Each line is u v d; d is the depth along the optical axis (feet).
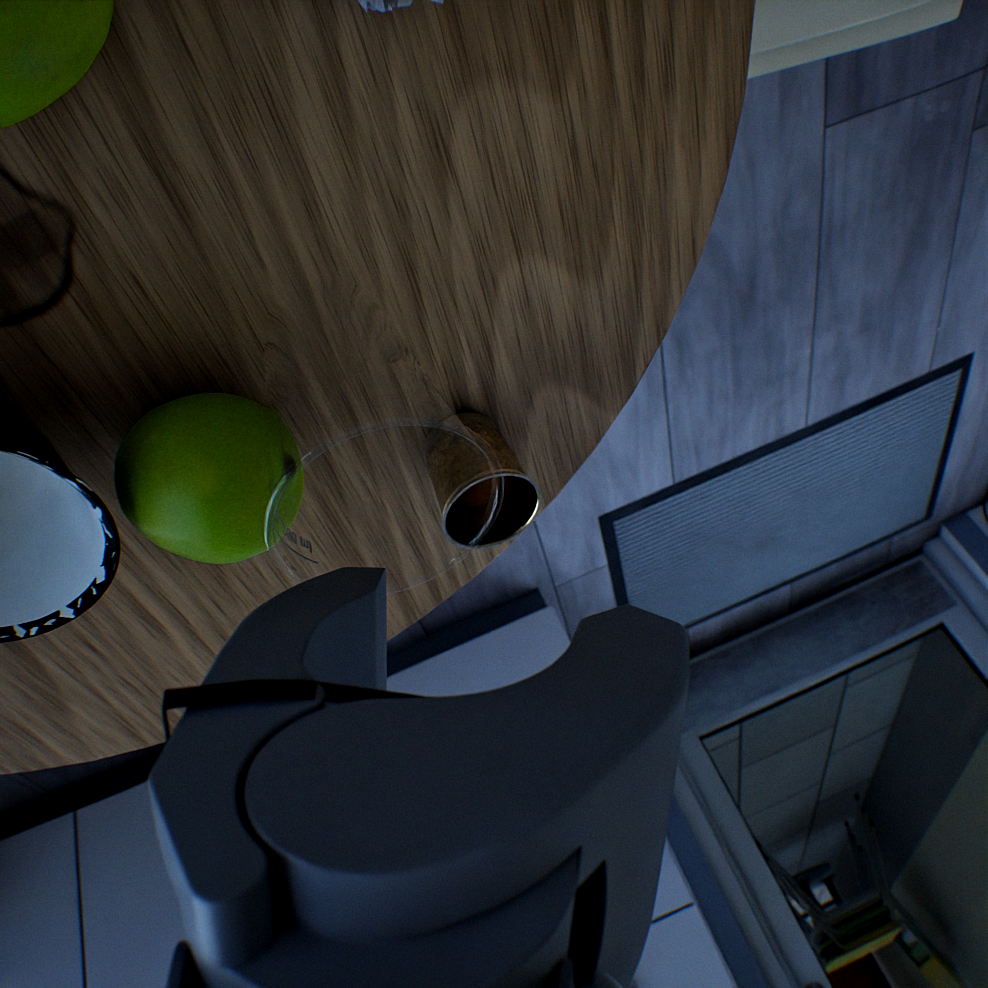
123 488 1.011
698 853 6.246
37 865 5.422
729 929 5.864
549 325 1.225
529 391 1.304
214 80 0.855
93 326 1.002
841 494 6.445
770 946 5.861
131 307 1.001
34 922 5.168
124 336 1.025
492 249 1.106
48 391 1.041
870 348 5.366
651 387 4.970
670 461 5.516
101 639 1.384
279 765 0.438
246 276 1.022
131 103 0.842
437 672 5.607
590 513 5.632
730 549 6.481
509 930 0.396
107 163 0.877
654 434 5.276
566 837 0.428
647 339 1.307
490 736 0.467
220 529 0.995
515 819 0.407
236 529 1.004
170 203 0.931
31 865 5.432
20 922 5.189
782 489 6.134
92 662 1.416
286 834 0.392
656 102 1.032
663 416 5.184
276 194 0.963
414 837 0.393
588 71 0.977
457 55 0.918
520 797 0.422
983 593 7.068
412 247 1.067
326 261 1.042
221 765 0.436
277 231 0.995
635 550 6.079
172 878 0.409
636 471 5.476
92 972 4.880
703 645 7.494
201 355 1.078
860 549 7.183
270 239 0.999
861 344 5.310
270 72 0.868
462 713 0.486
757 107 3.876
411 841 0.391
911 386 5.785
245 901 0.360
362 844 0.388
